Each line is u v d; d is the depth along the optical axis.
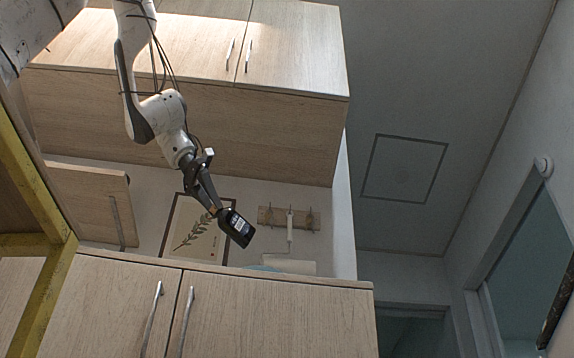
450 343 2.812
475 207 2.727
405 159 2.633
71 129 1.454
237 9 1.665
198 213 1.406
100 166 1.519
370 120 2.468
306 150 1.475
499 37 2.104
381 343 4.033
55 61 1.307
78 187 1.155
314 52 1.499
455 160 2.620
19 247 0.562
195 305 0.788
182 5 1.646
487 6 2.008
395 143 2.561
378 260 3.099
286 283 0.844
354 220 2.983
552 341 0.931
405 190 2.792
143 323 0.749
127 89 1.092
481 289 2.728
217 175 1.557
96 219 1.234
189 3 1.663
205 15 1.604
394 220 2.969
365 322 0.803
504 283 3.401
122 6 1.058
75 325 0.726
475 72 2.239
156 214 1.405
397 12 2.063
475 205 2.729
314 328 0.785
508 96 2.316
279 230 1.421
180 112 1.176
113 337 0.723
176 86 1.336
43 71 1.309
